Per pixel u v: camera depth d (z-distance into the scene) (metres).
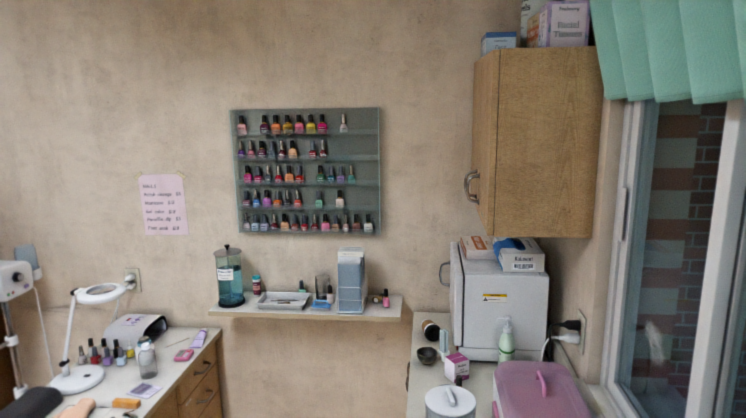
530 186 1.386
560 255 1.732
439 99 1.987
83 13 2.067
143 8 2.035
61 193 2.258
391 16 1.938
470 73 1.953
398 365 2.263
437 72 1.966
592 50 1.293
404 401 2.300
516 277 1.644
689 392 0.955
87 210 2.262
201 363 2.181
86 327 2.399
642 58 1.028
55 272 2.351
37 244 2.328
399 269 2.162
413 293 2.179
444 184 2.060
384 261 2.162
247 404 2.395
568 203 1.385
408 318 2.208
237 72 2.051
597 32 1.179
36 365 2.479
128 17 2.050
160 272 2.291
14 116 2.200
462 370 1.624
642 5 0.910
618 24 1.043
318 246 2.179
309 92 2.037
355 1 1.941
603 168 1.311
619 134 1.279
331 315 2.001
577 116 1.332
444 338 1.722
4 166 2.259
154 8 2.031
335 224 2.109
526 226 1.412
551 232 1.408
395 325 2.222
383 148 2.054
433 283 2.159
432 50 1.950
